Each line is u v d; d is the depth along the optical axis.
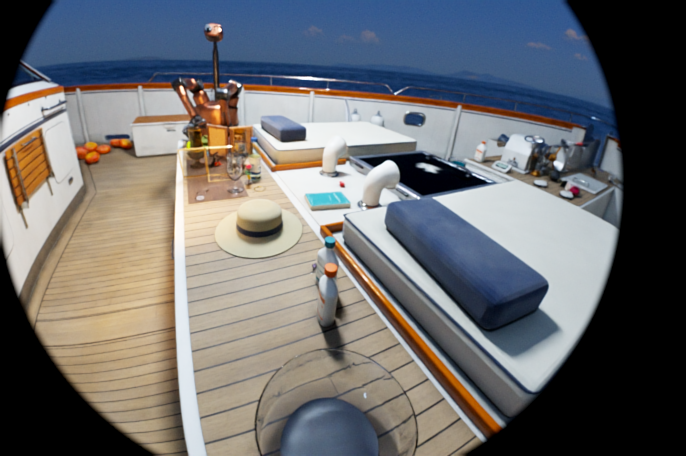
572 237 0.893
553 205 1.144
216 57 2.285
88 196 2.391
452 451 0.405
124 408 0.879
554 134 3.265
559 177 2.188
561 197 1.916
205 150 1.405
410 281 0.703
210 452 0.401
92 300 1.346
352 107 4.016
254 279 0.820
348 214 0.987
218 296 0.748
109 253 1.714
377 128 2.412
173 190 2.634
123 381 0.985
